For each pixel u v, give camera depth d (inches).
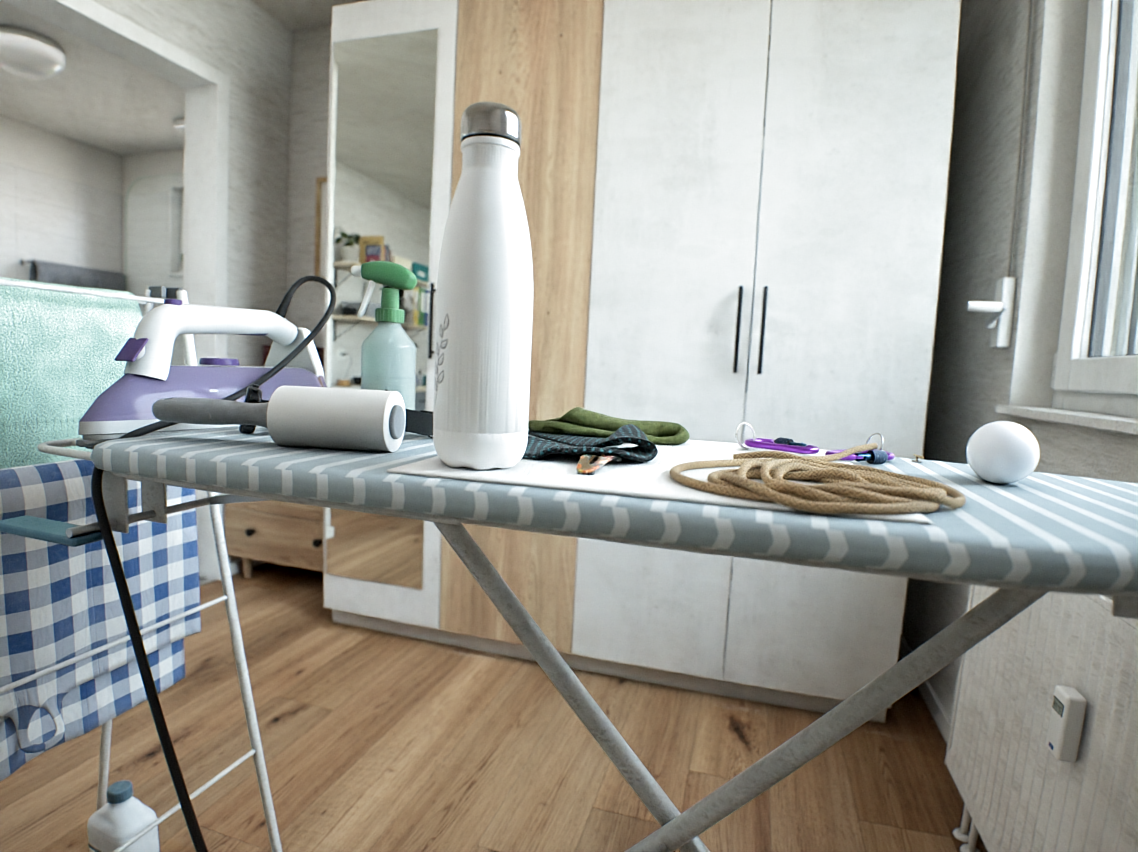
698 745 61.82
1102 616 30.68
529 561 75.23
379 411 19.33
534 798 52.94
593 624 73.59
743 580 68.13
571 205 69.92
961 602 64.60
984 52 68.32
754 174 64.12
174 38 84.39
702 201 65.85
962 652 18.39
